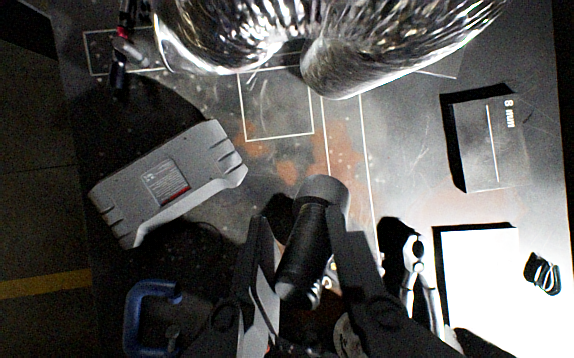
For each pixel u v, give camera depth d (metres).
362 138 0.411
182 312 0.421
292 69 0.405
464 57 0.406
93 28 0.401
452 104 0.402
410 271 0.405
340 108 0.408
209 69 0.313
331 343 0.424
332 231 0.098
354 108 0.408
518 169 0.406
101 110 0.406
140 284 0.403
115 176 0.370
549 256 0.420
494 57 0.407
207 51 0.259
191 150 0.369
